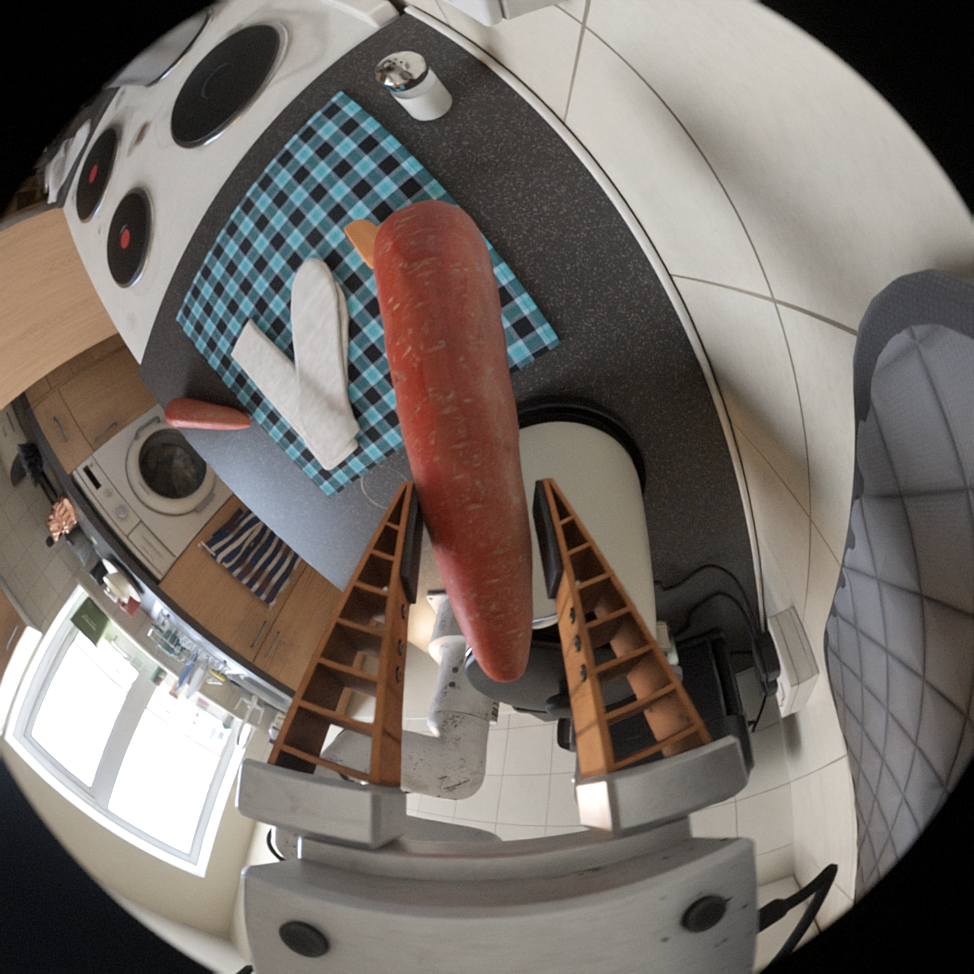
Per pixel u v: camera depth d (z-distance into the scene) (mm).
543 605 170
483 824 668
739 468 316
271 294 273
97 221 181
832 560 147
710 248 136
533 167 196
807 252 66
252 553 1305
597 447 268
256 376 321
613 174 178
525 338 282
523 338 282
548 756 759
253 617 1224
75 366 730
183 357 323
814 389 111
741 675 608
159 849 445
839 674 80
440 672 429
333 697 64
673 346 267
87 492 732
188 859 542
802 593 227
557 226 225
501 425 89
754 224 85
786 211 61
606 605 78
